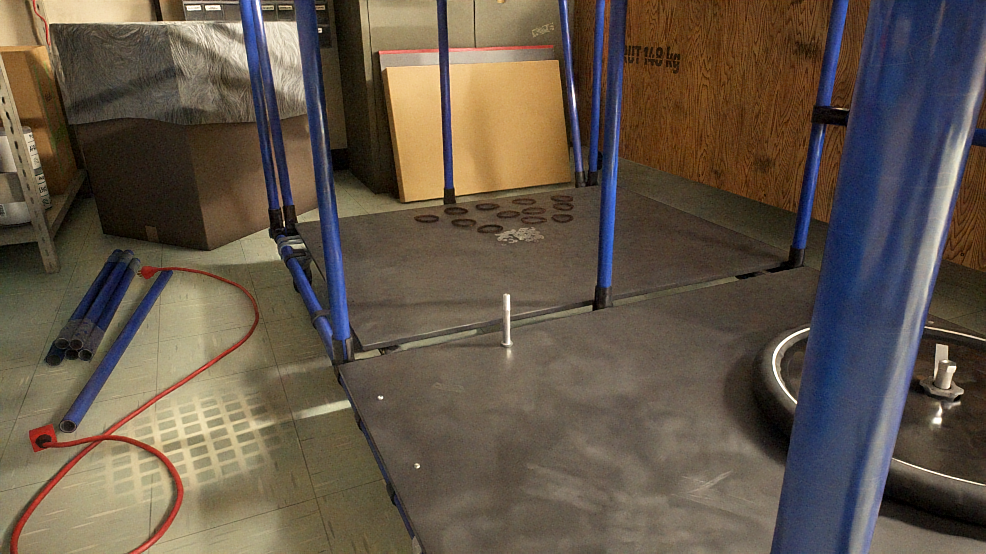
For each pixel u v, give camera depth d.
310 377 1.365
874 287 0.176
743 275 1.514
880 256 0.173
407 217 1.880
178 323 1.610
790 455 0.212
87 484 1.065
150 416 1.241
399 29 2.554
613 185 1.213
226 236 2.149
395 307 1.308
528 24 2.758
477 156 2.641
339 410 1.251
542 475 0.831
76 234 2.267
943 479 0.755
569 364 1.090
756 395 0.964
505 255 1.580
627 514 0.766
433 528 0.749
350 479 1.066
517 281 1.428
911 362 0.185
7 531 0.972
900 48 0.158
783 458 0.859
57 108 2.469
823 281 0.189
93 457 1.129
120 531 0.968
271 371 1.390
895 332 0.179
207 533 0.961
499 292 1.373
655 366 1.082
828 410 0.194
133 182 2.120
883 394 0.186
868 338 0.181
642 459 0.859
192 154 1.984
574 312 1.644
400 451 0.880
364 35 2.508
